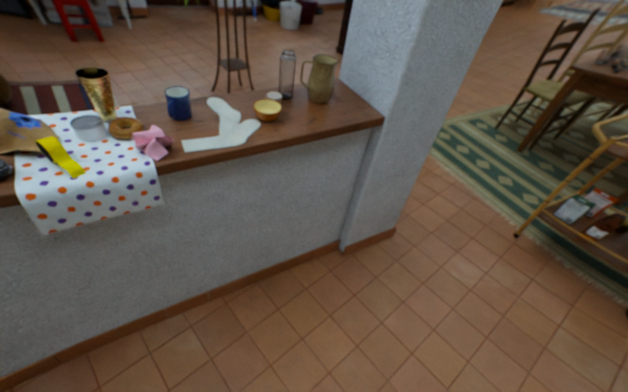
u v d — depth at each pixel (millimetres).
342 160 1560
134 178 1021
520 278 2140
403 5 1207
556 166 3078
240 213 1457
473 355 1755
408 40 1225
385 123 1449
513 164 3037
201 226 1393
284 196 1527
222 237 1506
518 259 2250
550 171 3013
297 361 1628
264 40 4515
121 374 1519
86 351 1559
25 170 968
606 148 1868
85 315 1413
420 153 1742
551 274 2193
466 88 4108
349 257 2104
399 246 2212
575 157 3208
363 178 1688
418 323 1840
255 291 1863
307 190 1582
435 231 2347
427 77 1375
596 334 1942
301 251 1941
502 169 2965
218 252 1564
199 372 1550
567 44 3110
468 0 1213
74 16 3877
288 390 1538
